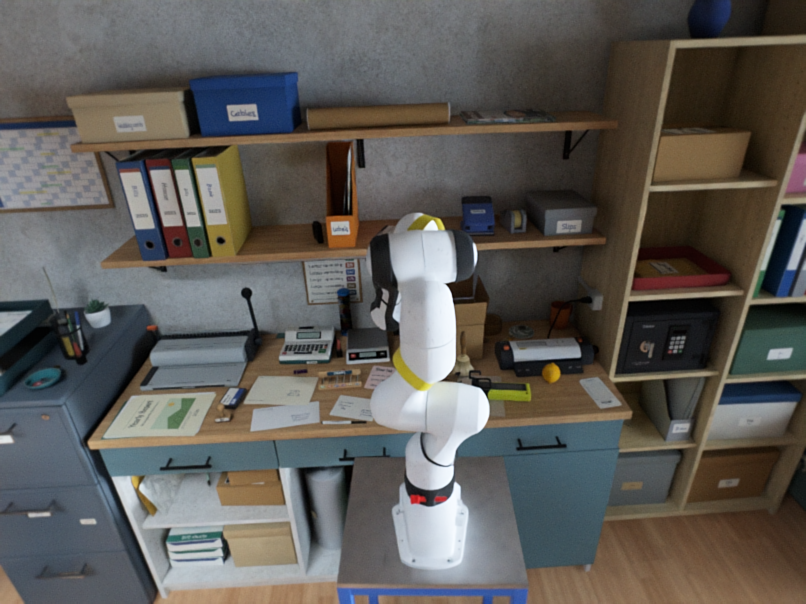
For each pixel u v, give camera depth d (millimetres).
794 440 2047
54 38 1602
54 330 1646
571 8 1631
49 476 1610
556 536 1877
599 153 1809
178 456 1615
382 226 1854
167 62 1649
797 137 1460
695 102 1755
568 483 1751
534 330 2062
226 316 2085
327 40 1642
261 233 1833
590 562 1958
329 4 1596
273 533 1901
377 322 1346
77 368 1619
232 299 2051
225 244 1626
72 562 1801
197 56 1645
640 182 1528
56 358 1677
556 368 1710
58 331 1649
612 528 2188
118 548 1778
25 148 1743
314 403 1689
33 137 1727
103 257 1944
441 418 1029
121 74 1658
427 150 1818
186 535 1950
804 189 1618
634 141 1551
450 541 1109
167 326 2094
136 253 1697
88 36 1604
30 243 1906
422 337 934
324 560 2007
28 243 1905
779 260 1716
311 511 1982
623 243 1661
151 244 1678
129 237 1913
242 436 1569
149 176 1524
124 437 1565
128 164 1491
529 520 1829
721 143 1531
